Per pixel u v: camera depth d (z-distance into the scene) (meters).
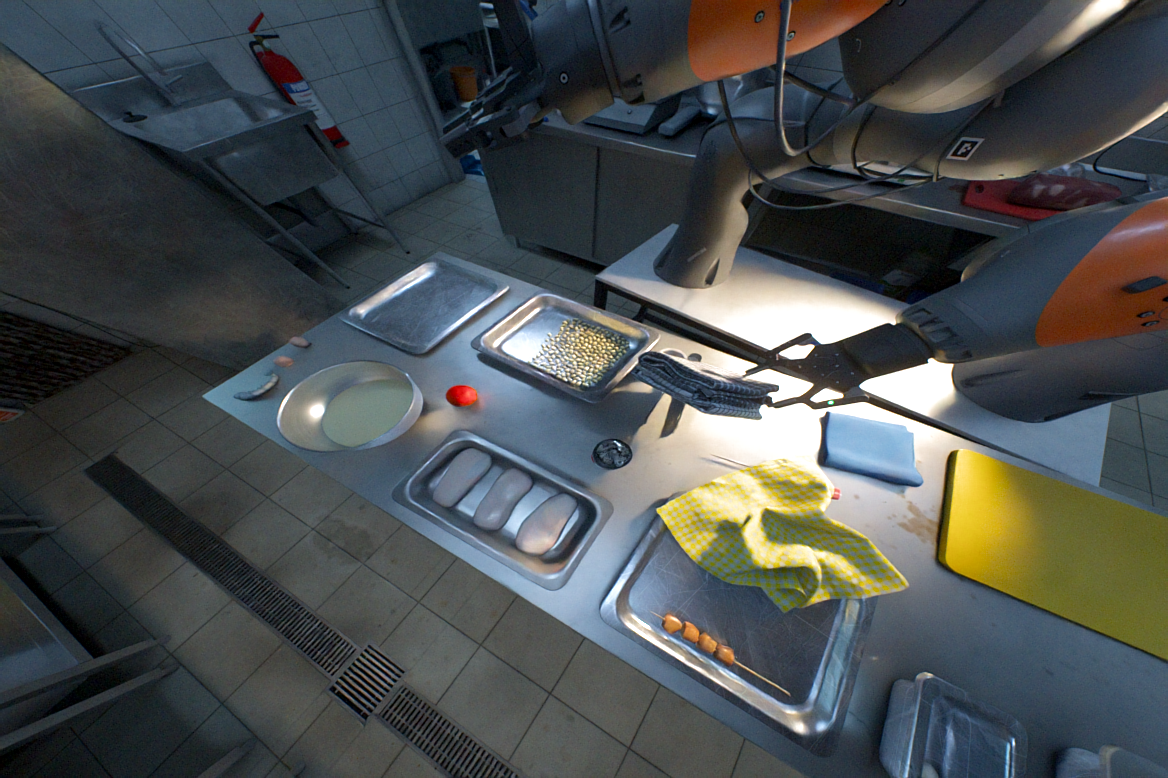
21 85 0.744
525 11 1.149
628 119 1.123
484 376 0.603
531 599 0.419
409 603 1.075
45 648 0.864
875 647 0.394
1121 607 0.407
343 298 1.838
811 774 0.338
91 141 0.856
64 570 1.122
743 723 0.359
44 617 0.909
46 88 0.768
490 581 1.109
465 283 0.738
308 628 1.040
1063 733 0.355
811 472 0.487
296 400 0.495
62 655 0.857
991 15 0.203
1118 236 0.213
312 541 1.173
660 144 1.118
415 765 0.880
